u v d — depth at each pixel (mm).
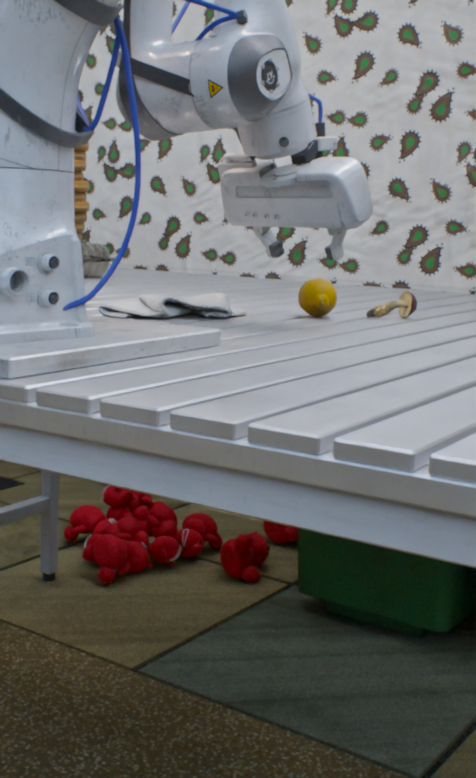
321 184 1125
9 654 1992
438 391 721
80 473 674
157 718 1760
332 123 1887
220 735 1710
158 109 1050
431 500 525
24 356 715
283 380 751
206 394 675
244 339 987
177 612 2236
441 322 1231
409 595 2097
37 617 2180
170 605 2274
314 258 1940
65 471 682
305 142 1122
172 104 1038
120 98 1063
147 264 2167
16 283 802
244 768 1611
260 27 1040
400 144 1817
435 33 1758
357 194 1116
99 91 2185
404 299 1274
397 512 547
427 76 1774
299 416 611
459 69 1741
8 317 805
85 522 2638
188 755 1643
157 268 2153
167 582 2416
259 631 2146
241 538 2422
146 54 1053
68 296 848
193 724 1744
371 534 558
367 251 1877
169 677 1917
